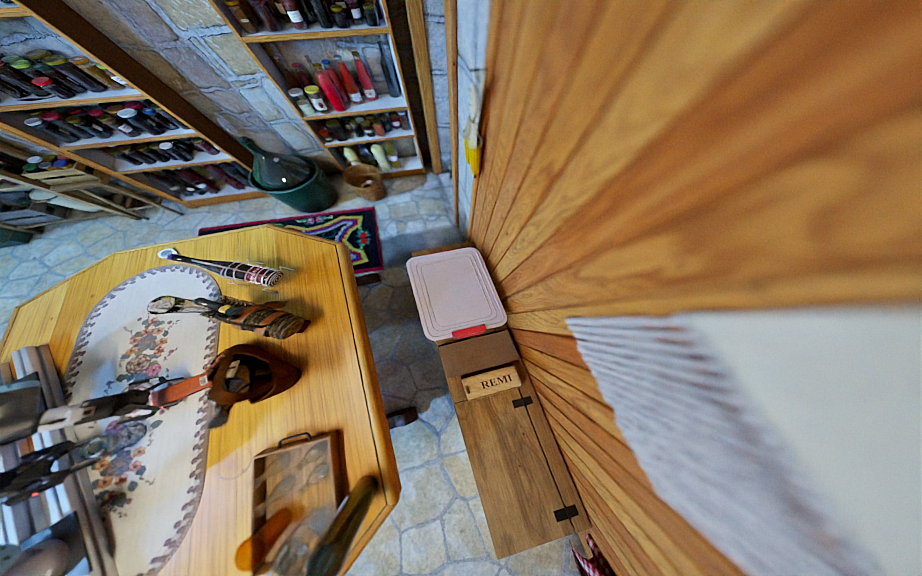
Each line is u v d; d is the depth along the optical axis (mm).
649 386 287
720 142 158
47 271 1572
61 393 653
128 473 585
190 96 1248
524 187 461
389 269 1644
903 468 123
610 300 330
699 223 186
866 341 122
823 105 116
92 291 785
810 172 126
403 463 1180
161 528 545
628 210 246
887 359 117
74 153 1247
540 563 1040
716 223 175
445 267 925
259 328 618
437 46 1117
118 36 984
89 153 1332
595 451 550
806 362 146
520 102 376
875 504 137
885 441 126
